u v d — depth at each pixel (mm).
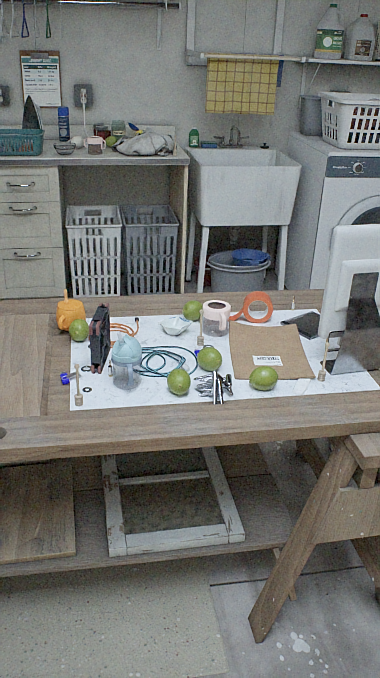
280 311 1888
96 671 1555
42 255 3298
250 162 3671
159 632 1667
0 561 1540
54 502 1734
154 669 1566
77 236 3301
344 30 3523
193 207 3557
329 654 1621
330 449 2407
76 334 1628
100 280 3458
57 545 1591
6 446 1235
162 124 3619
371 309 1509
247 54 3160
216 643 1642
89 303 1872
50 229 3242
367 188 3213
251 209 3336
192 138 3598
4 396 1398
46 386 1454
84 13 3256
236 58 3147
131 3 3016
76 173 3675
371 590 1817
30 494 1759
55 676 1537
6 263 3292
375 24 3534
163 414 1358
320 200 3225
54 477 1829
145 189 3796
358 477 1393
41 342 1637
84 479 1853
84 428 1300
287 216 3396
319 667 1586
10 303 1852
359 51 3349
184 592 1791
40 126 3318
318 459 2025
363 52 3350
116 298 1912
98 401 1409
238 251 3692
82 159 3054
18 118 3463
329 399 1436
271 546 1653
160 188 3809
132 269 3719
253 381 1453
